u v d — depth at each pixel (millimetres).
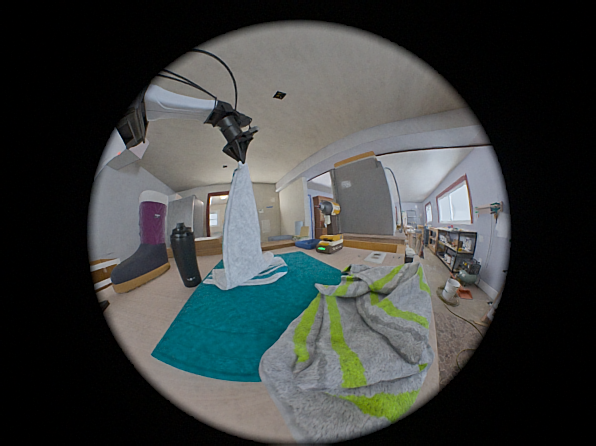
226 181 2197
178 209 817
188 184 1270
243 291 164
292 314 115
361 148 923
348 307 108
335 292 122
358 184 789
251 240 222
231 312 97
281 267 250
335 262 321
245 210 221
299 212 2456
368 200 738
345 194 934
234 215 199
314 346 53
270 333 75
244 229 213
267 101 306
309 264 316
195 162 782
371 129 556
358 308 94
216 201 3661
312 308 110
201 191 1833
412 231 1332
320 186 3723
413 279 54
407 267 82
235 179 205
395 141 412
